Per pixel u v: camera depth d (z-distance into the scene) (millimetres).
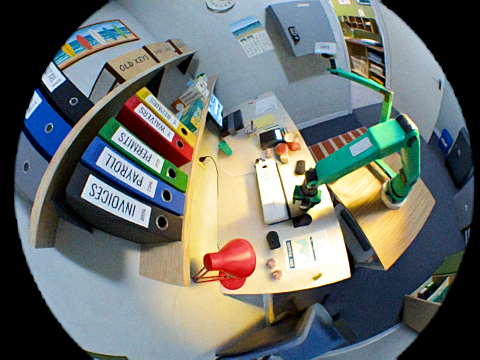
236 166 1042
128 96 351
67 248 139
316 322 528
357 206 594
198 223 739
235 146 1158
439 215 415
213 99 1155
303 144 857
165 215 299
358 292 741
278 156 907
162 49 411
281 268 596
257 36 837
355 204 604
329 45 296
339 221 1031
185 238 318
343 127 1552
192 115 548
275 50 972
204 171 954
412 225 358
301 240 613
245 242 409
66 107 78
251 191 881
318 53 349
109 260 266
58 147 79
